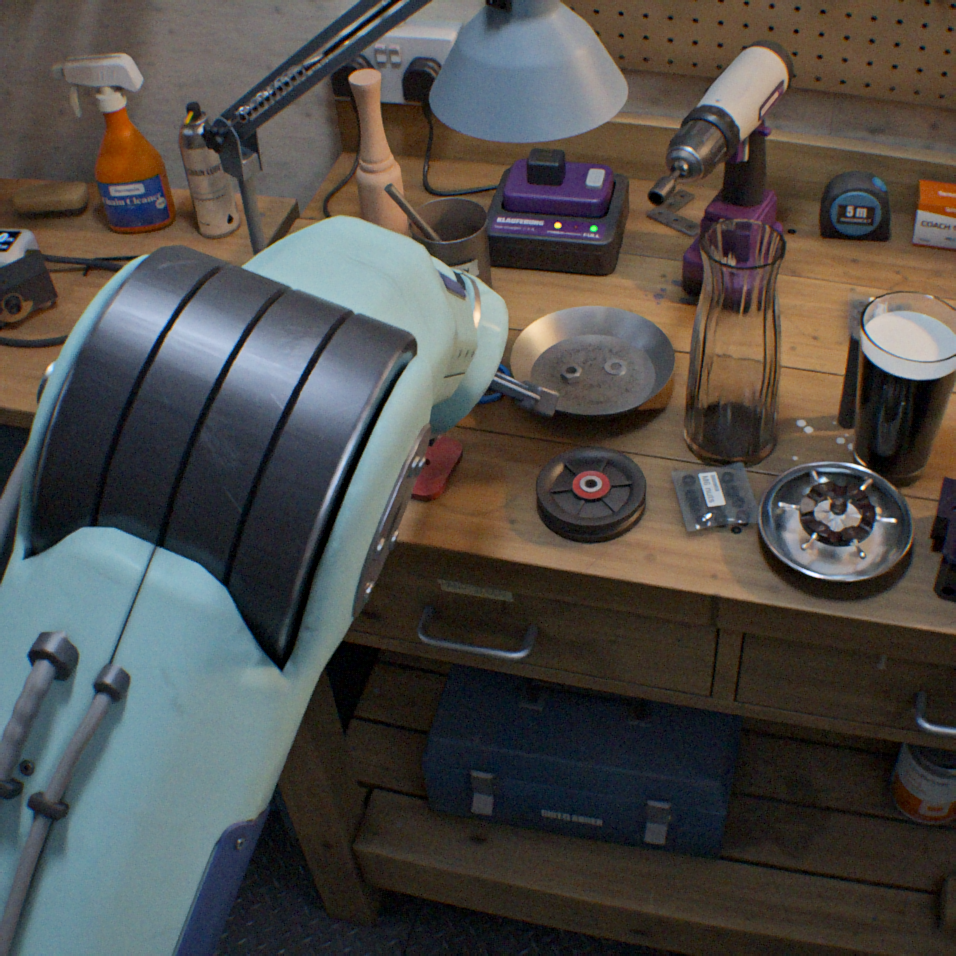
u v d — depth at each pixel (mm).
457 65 843
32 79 1579
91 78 1367
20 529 345
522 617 1154
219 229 1470
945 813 1536
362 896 1697
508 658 1137
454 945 1746
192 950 337
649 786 1481
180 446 321
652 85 1354
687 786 1466
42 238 1518
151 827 322
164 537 328
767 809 1598
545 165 1288
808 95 1305
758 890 1520
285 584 325
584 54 828
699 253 1241
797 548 1028
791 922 1485
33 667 315
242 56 1472
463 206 1240
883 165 1308
